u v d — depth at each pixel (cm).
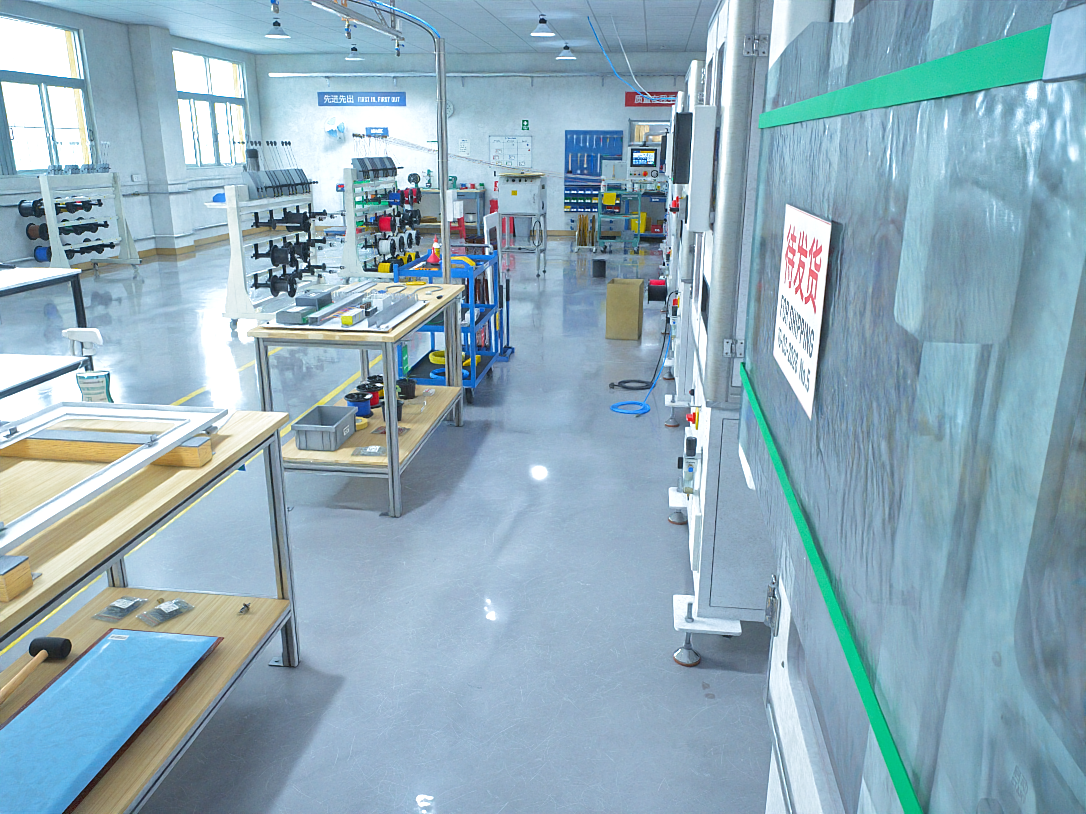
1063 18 24.2
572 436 457.5
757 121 212.4
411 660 257.6
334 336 333.9
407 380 442.5
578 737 224.5
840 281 54.1
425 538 337.6
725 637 264.4
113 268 1059.6
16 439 196.8
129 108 1117.5
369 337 332.2
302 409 500.9
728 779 209.9
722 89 220.3
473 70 1419.8
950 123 35.0
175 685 203.4
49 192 889.8
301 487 386.9
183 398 520.7
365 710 234.6
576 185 1451.5
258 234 1470.9
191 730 194.5
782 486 71.0
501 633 272.1
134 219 1138.4
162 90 1139.5
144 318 758.2
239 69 1424.9
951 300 34.5
